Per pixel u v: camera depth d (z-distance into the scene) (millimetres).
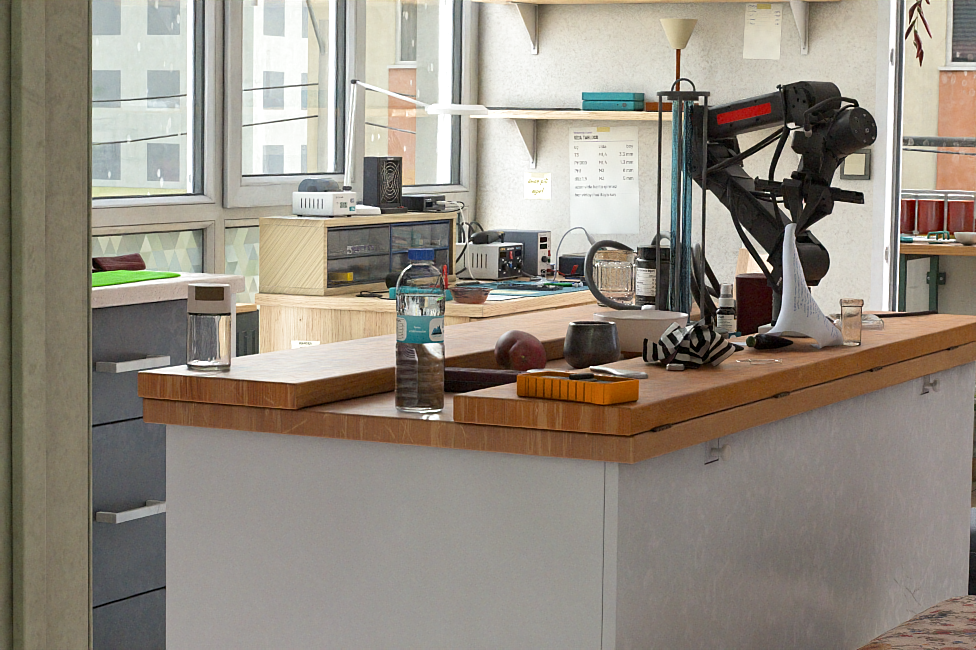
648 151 6641
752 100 3859
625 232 6689
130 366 3862
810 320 3571
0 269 1566
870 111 6344
